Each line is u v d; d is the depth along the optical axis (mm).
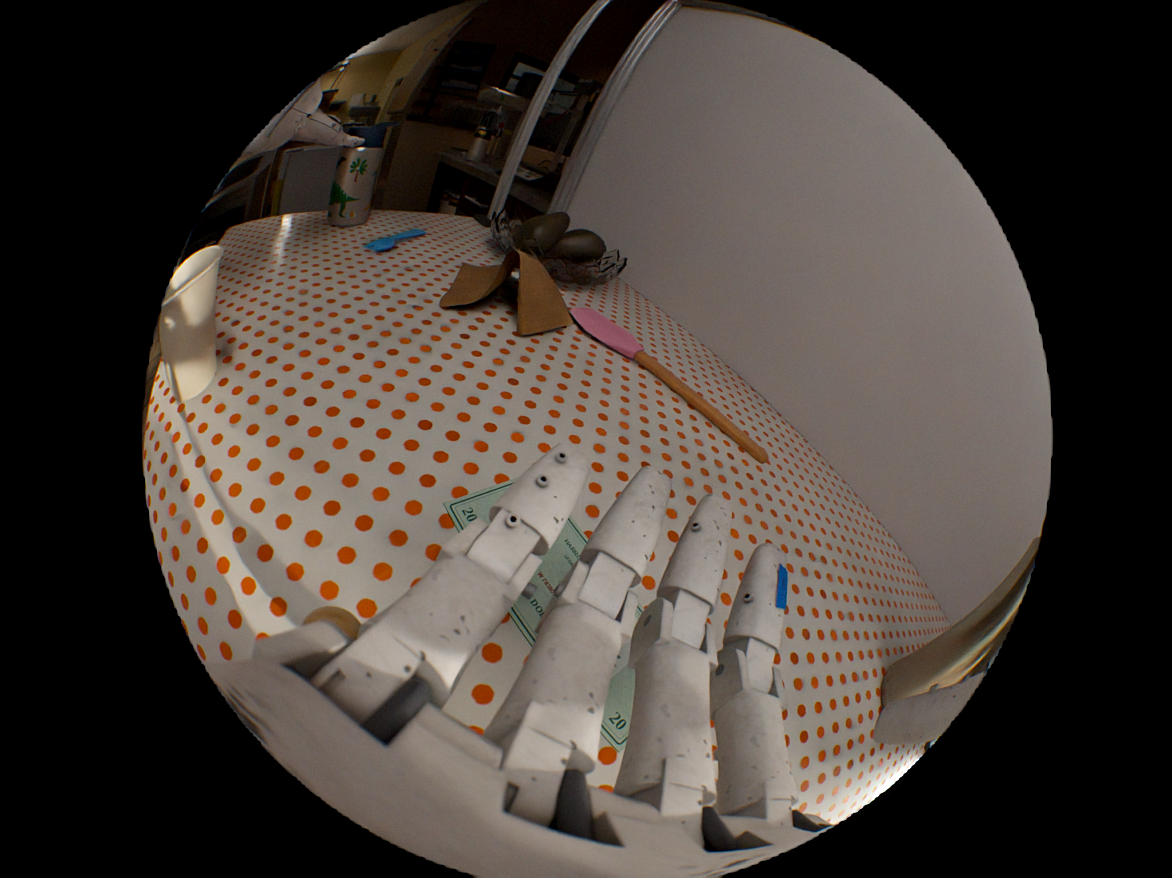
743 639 68
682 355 485
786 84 310
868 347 382
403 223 468
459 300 328
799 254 417
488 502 193
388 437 194
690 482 285
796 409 478
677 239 550
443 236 478
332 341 226
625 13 2062
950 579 317
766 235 443
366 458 177
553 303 363
